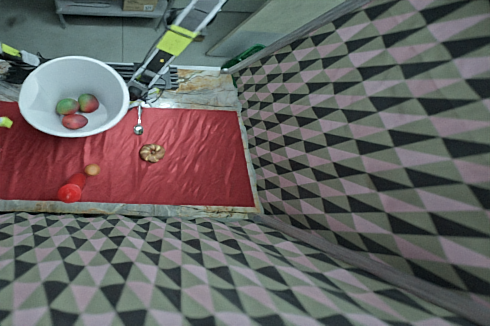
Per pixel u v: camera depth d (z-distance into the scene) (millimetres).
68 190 483
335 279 377
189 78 863
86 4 1660
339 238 461
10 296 301
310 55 559
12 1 1990
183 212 663
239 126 784
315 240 480
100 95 716
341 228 454
